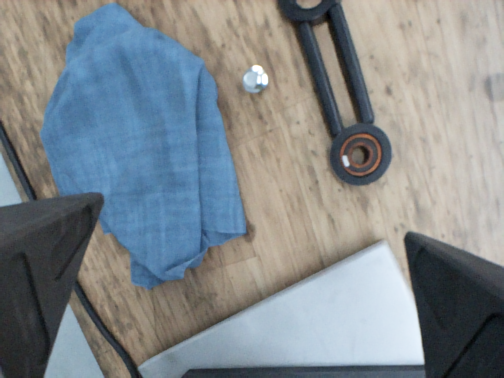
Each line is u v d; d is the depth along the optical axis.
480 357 0.060
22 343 0.065
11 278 0.059
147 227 0.259
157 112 0.215
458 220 0.190
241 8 0.185
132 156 0.240
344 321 0.234
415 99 0.172
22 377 0.066
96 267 0.327
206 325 0.304
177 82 0.195
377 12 0.160
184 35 0.205
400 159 0.189
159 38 0.193
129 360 0.354
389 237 0.212
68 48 0.238
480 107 0.160
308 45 0.173
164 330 0.326
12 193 0.326
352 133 0.185
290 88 0.196
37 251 0.065
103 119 0.231
